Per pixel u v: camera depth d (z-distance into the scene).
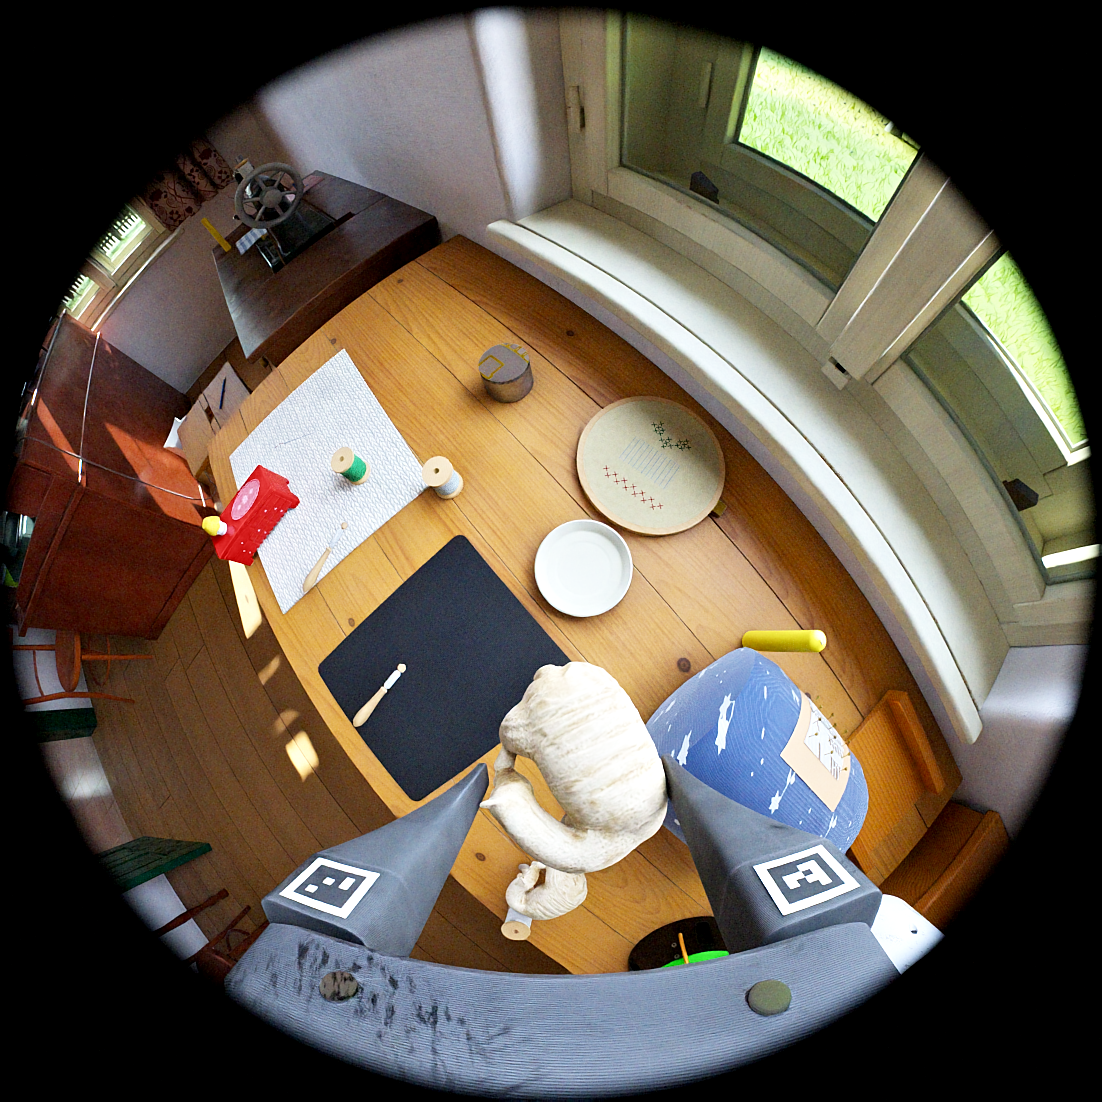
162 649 1.272
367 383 0.513
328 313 0.613
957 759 0.321
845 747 0.254
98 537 0.749
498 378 0.436
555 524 0.448
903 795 0.322
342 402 0.507
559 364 0.488
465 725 0.412
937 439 0.256
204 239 1.002
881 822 0.319
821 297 0.278
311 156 0.681
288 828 1.077
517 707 0.146
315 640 0.446
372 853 0.071
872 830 0.319
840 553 0.403
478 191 0.419
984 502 0.232
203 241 1.006
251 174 0.365
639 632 0.418
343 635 0.444
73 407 0.619
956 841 0.281
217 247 0.719
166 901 0.909
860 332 0.256
